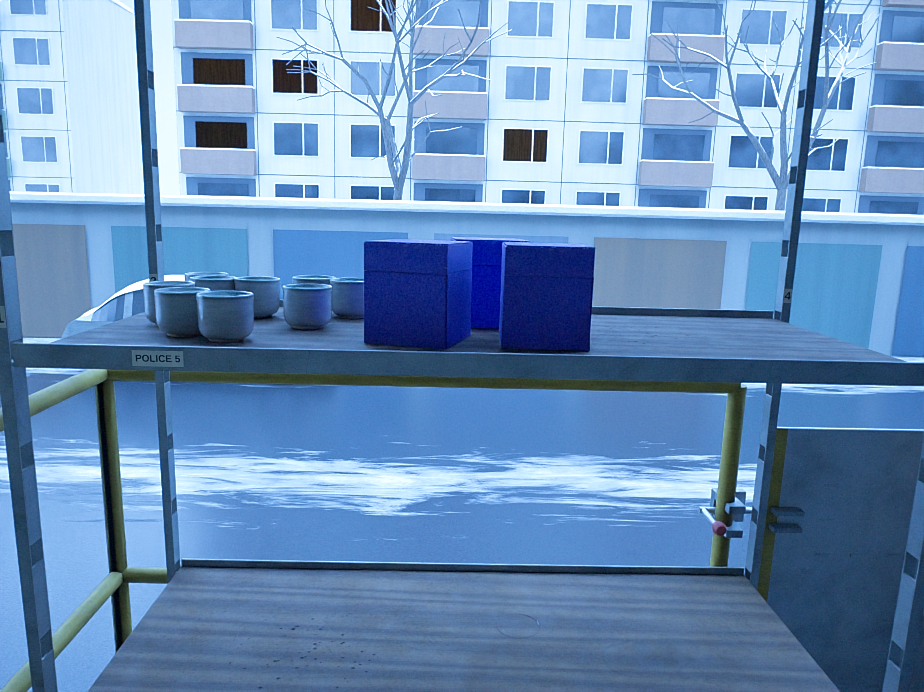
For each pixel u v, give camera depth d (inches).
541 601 59.61
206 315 42.20
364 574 63.32
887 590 68.84
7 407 38.67
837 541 67.80
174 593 59.31
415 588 61.18
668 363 38.75
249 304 43.13
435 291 42.00
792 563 68.18
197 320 44.23
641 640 54.39
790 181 58.29
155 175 56.79
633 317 58.62
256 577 62.29
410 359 38.49
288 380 63.22
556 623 56.42
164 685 47.81
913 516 41.96
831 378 39.06
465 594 60.41
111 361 38.26
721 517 66.46
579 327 42.94
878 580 68.68
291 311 47.85
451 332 43.31
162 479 61.16
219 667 49.88
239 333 42.83
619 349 44.14
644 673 50.43
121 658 50.54
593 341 46.76
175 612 56.52
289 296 47.72
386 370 38.59
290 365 38.45
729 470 65.40
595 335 49.16
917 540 41.55
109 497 64.98
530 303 42.75
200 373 62.97
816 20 54.72
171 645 52.23
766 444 61.39
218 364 38.38
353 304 53.16
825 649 70.05
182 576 62.10
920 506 41.37
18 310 38.80
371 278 43.01
